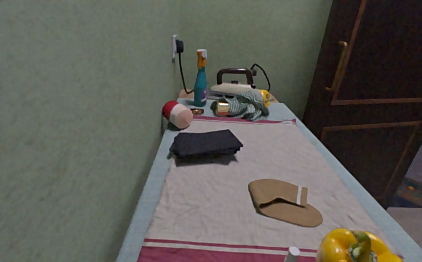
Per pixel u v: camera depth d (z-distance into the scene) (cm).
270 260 34.8
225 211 43.3
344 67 106.0
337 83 109.0
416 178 212.9
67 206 24.1
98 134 30.6
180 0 114.2
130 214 46.8
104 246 34.3
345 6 93.7
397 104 125.4
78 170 26.0
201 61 90.9
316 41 123.1
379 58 109.1
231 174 54.5
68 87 23.4
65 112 23.0
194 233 38.5
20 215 17.8
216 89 116.0
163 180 51.4
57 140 22.0
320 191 50.4
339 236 28.9
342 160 134.4
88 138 28.0
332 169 58.6
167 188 48.5
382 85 116.9
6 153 16.3
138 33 46.7
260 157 62.1
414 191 194.1
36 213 19.6
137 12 45.3
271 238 38.6
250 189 48.4
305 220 42.2
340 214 44.5
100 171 31.8
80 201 26.8
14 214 17.2
